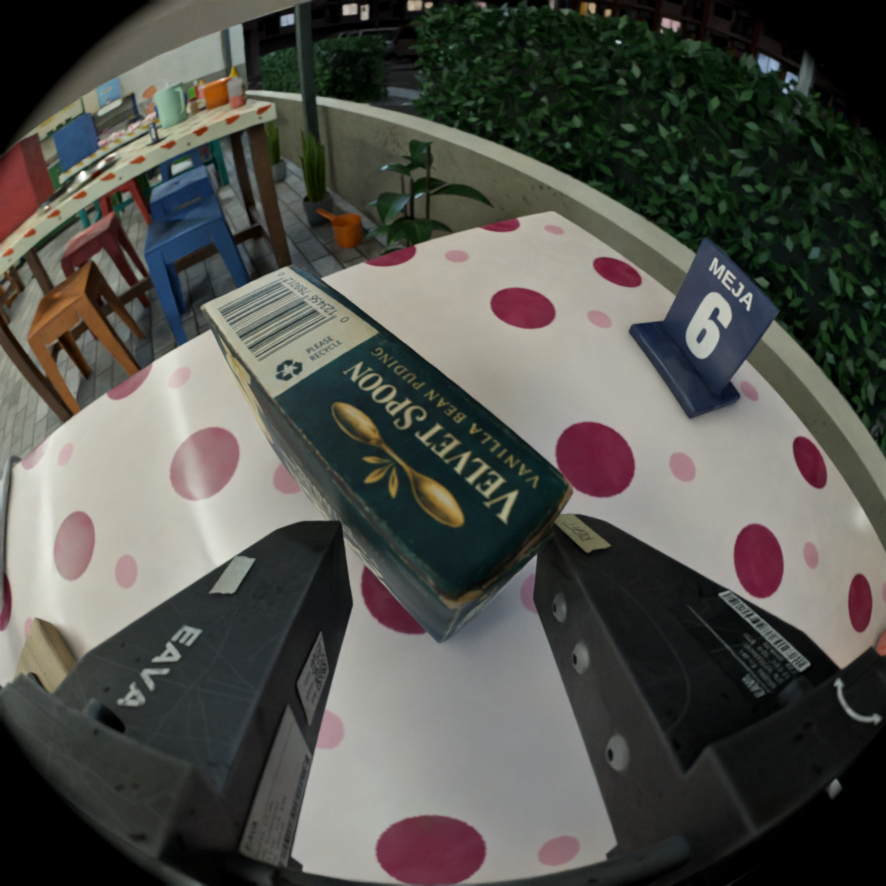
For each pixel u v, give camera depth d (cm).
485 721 11.8
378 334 9.3
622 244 72.3
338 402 8.0
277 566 7.1
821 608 13.1
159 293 94.5
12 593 11.1
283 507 16.0
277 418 8.2
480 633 13.7
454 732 11.6
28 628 10.4
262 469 16.9
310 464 8.0
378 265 25.3
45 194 66.1
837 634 12.1
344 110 132.6
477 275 25.0
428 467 7.3
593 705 5.2
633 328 22.1
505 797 10.0
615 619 5.4
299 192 192.4
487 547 6.5
